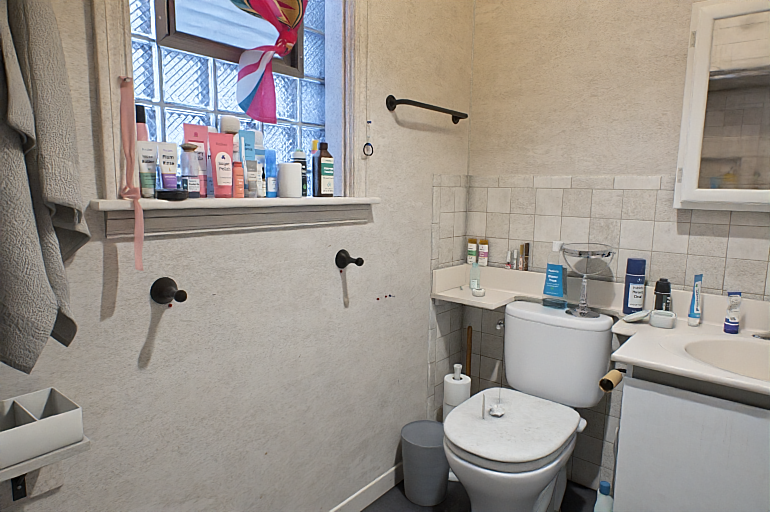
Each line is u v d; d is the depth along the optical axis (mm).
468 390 2026
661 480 1311
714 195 1550
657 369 1273
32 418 877
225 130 1319
